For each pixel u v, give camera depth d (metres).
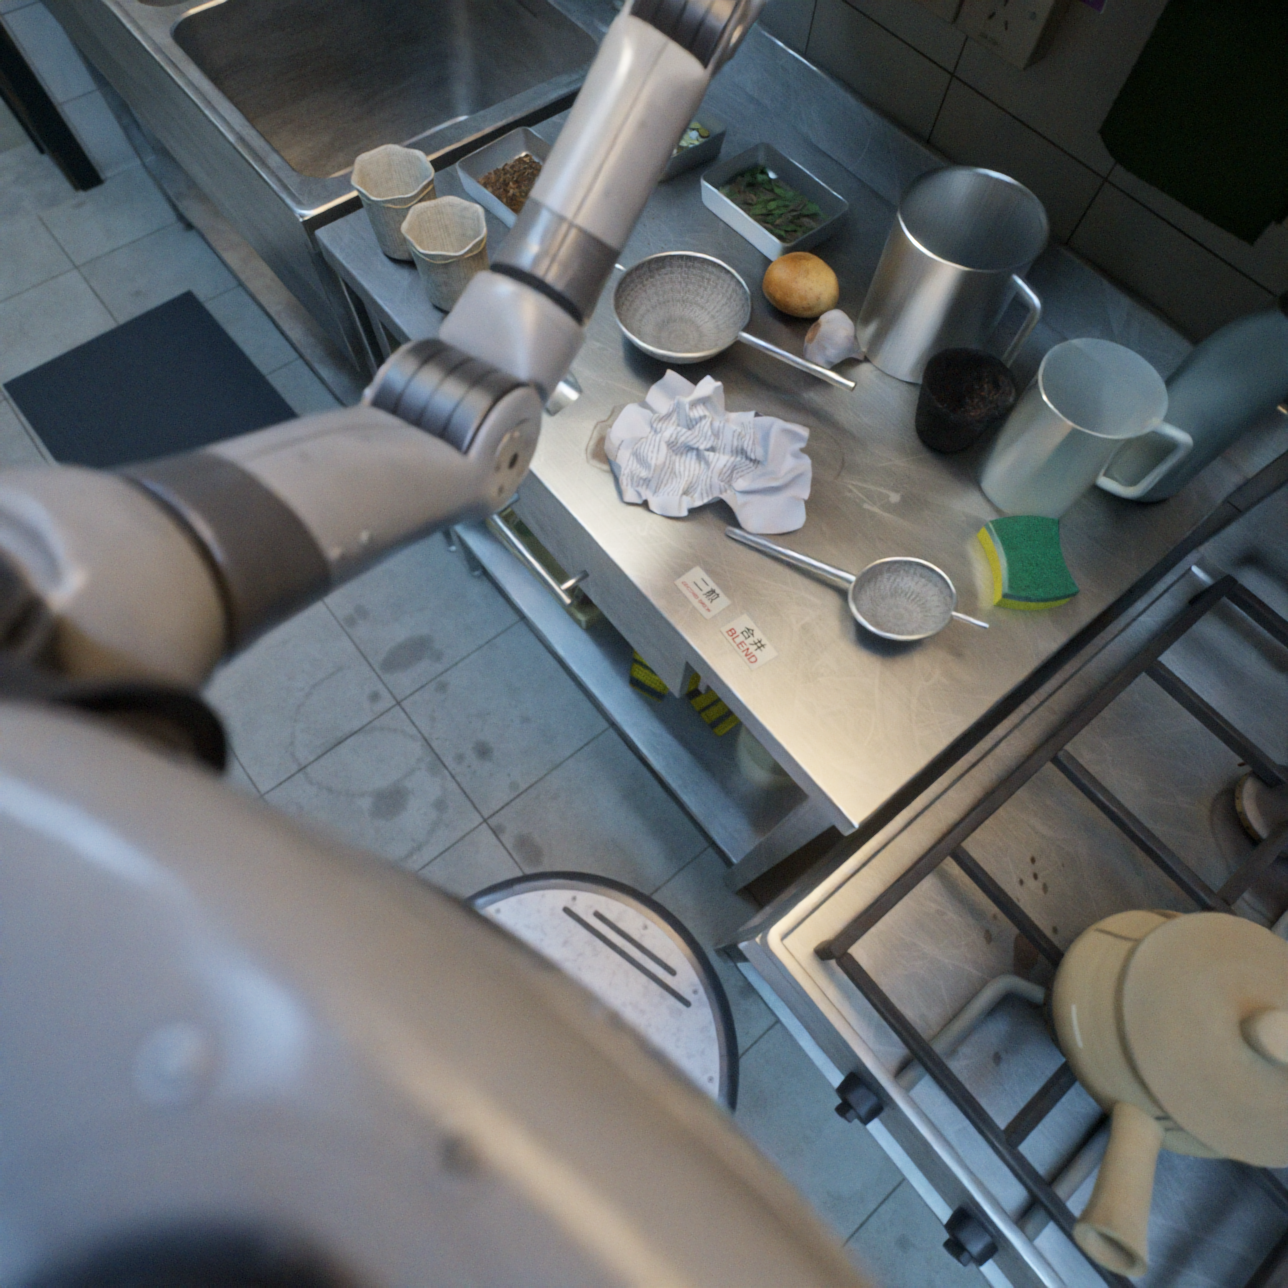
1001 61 0.786
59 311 1.953
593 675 1.381
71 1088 0.123
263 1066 0.125
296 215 0.929
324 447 0.373
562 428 0.822
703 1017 1.144
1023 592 0.732
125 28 1.056
